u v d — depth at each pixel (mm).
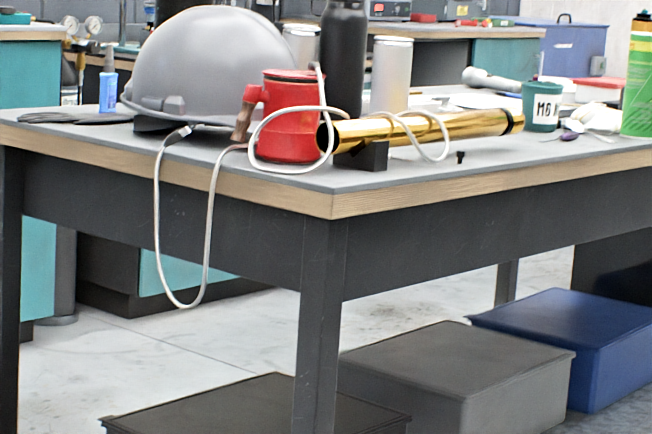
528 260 5216
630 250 3084
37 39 3458
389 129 1725
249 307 4246
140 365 3584
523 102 2237
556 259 5269
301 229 1679
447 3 5315
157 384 3438
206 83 1794
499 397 2369
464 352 2529
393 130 1731
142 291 3937
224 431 2027
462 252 1855
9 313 2064
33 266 3600
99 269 4049
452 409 2293
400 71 1919
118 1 4472
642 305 3079
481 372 2411
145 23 4584
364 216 1663
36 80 3497
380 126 1713
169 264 4004
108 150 1814
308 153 1708
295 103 1692
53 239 3637
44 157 2003
